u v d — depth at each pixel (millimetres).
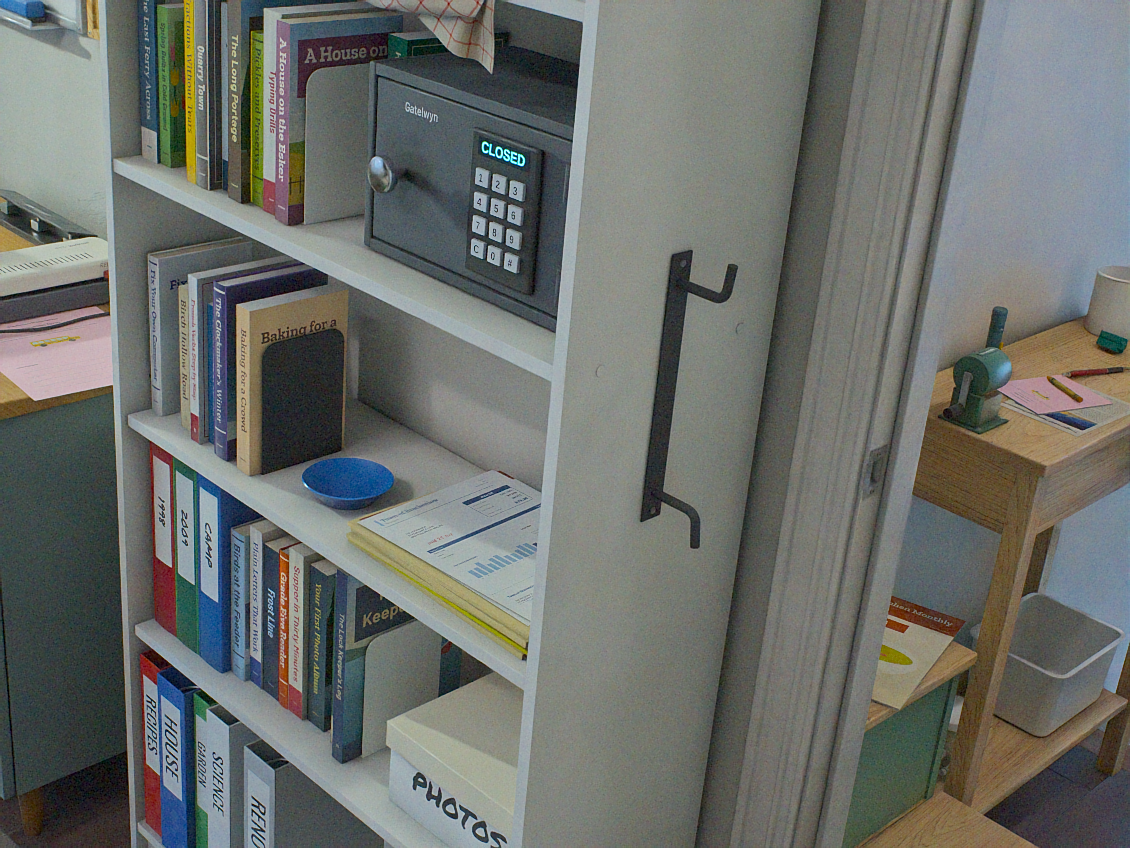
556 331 1390
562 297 1374
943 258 1515
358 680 1886
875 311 1515
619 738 1676
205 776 2140
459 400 1987
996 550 2721
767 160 1495
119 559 2263
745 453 1651
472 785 1728
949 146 1465
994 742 2536
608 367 1436
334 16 1672
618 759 1690
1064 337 2489
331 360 1919
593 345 1409
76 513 2182
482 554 1714
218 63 1748
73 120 2577
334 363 1925
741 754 1807
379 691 1914
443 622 1638
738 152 1459
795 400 1623
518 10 1743
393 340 2056
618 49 1295
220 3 1722
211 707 2080
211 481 1968
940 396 2218
